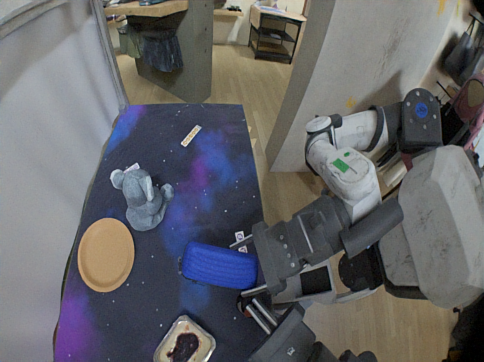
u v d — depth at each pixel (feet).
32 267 1.062
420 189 0.463
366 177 0.504
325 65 2.551
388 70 2.119
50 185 1.410
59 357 0.947
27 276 0.982
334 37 2.118
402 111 0.630
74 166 1.848
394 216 0.383
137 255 1.656
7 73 0.820
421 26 1.078
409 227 0.522
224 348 1.129
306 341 0.527
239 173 2.179
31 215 1.128
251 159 2.293
